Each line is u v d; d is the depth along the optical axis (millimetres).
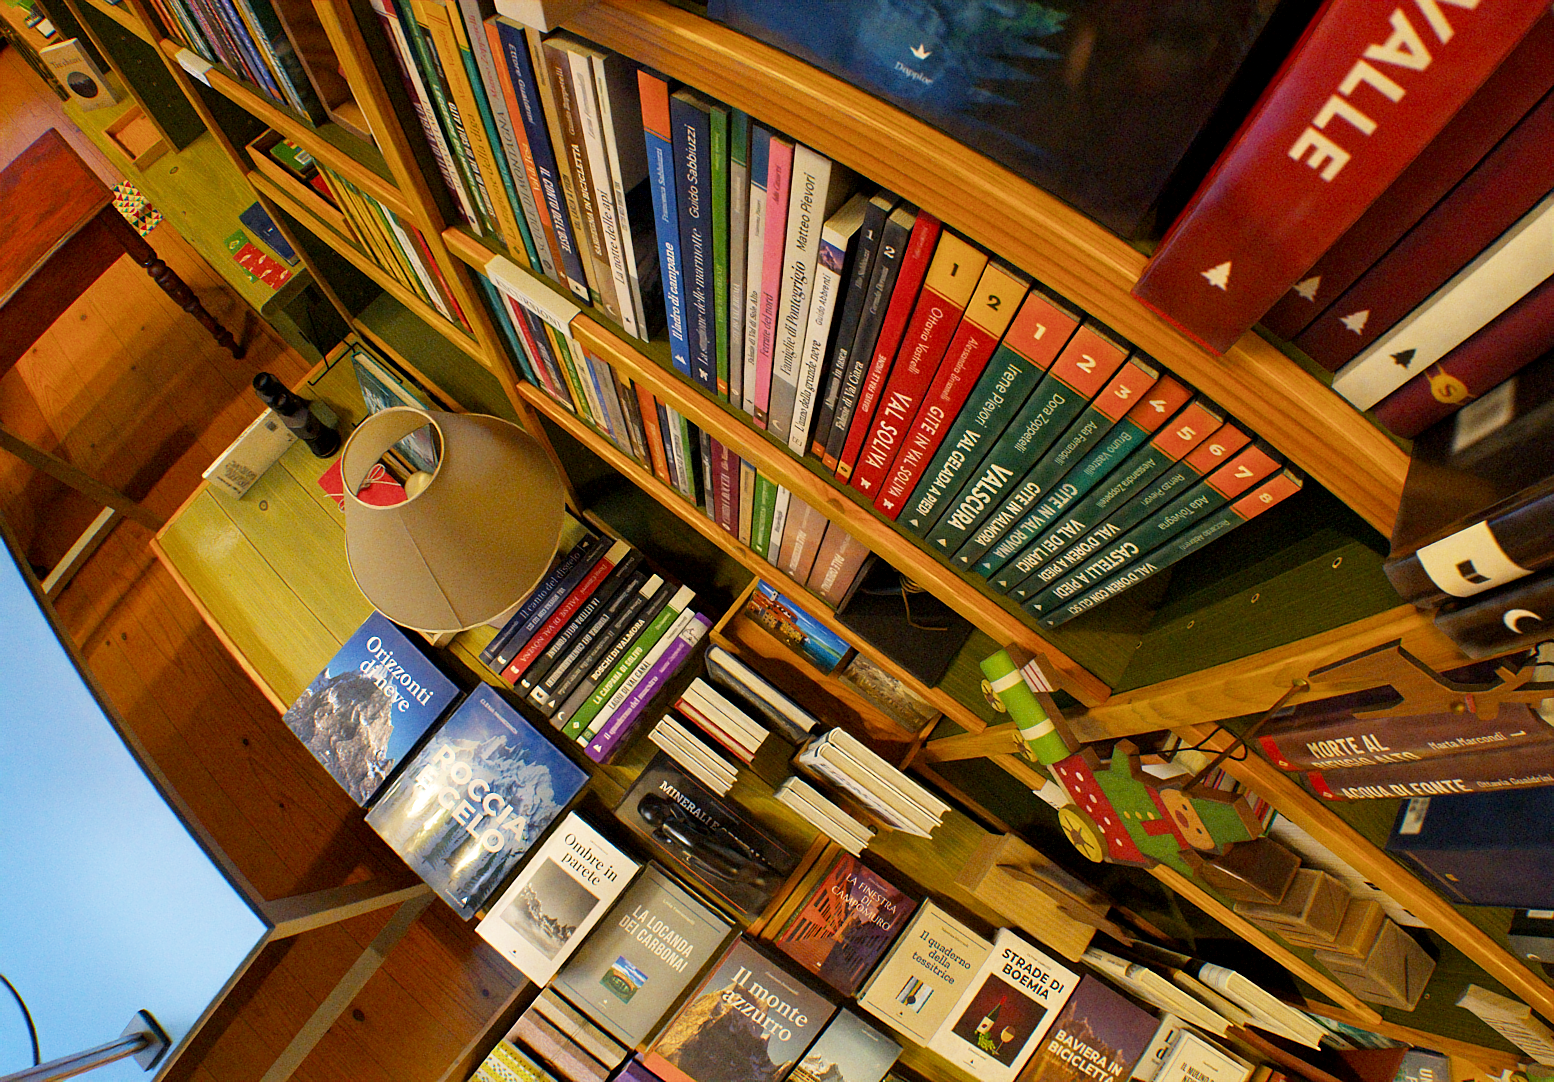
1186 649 389
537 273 554
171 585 1728
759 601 945
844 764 774
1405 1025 581
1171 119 167
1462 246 137
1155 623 461
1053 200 209
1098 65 169
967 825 1042
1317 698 280
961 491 405
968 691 708
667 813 915
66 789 744
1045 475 338
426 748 974
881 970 914
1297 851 640
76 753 763
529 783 967
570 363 675
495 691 1032
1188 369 211
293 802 1554
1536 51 94
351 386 1265
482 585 793
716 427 513
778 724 951
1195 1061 857
